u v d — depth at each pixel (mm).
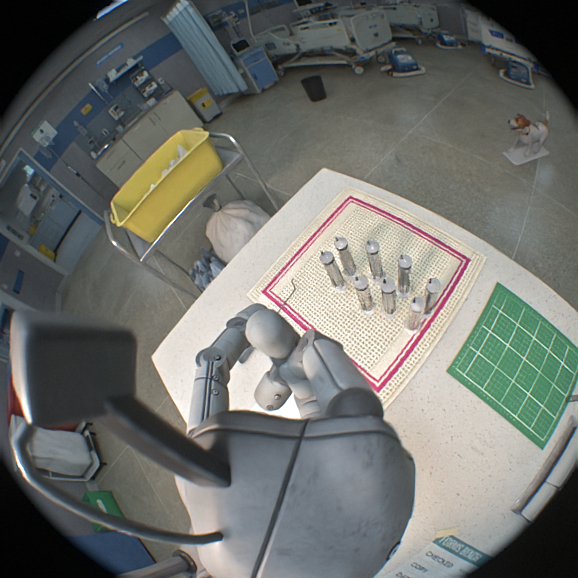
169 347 652
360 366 454
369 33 1894
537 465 216
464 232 480
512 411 296
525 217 1060
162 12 1713
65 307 2851
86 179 2739
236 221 1245
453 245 477
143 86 2431
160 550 925
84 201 2896
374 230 567
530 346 326
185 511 1059
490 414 317
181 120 2849
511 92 1506
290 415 462
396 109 1901
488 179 1262
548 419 246
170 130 2838
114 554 669
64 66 1356
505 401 311
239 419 64
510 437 277
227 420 63
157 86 2521
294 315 552
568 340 281
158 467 1258
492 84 1662
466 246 463
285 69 3646
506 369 335
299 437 61
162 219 886
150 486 1206
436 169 1451
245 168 2229
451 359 394
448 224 503
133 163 2755
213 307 650
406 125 1750
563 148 1027
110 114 2362
